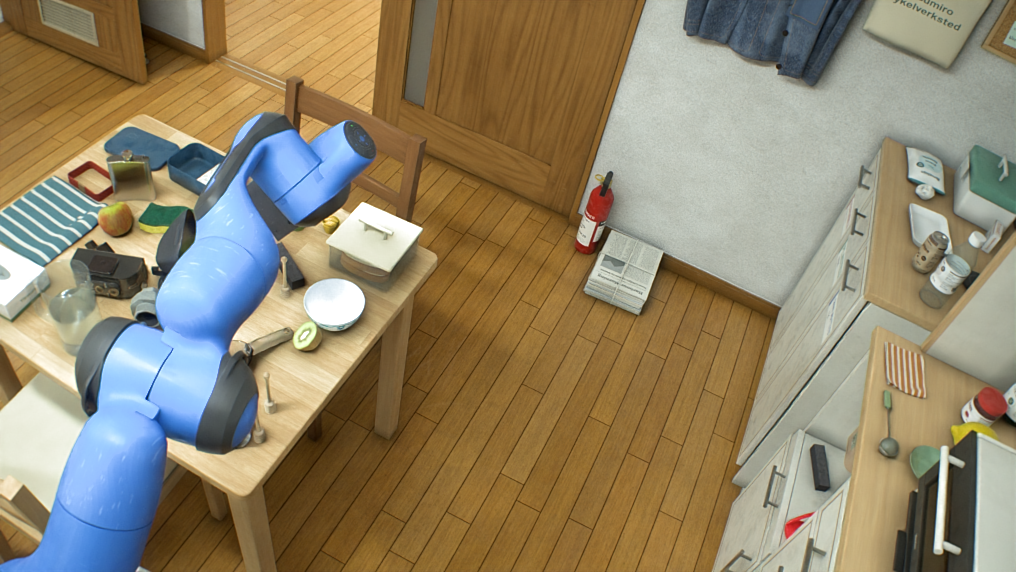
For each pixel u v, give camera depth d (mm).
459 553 1974
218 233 888
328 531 1941
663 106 2477
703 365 2591
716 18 2164
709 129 2458
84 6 2863
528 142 2823
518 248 2802
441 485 2100
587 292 2709
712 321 2744
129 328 825
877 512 1246
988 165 1977
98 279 1413
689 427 2403
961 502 1056
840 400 1725
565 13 2434
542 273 2739
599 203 2669
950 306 1704
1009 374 1481
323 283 1520
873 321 1717
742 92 2328
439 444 2188
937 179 2033
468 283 2636
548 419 2321
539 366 2453
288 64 3325
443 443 2193
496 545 2010
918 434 1386
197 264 835
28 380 2033
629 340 2603
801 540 1414
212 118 2974
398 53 2805
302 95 1906
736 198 2575
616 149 2658
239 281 856
